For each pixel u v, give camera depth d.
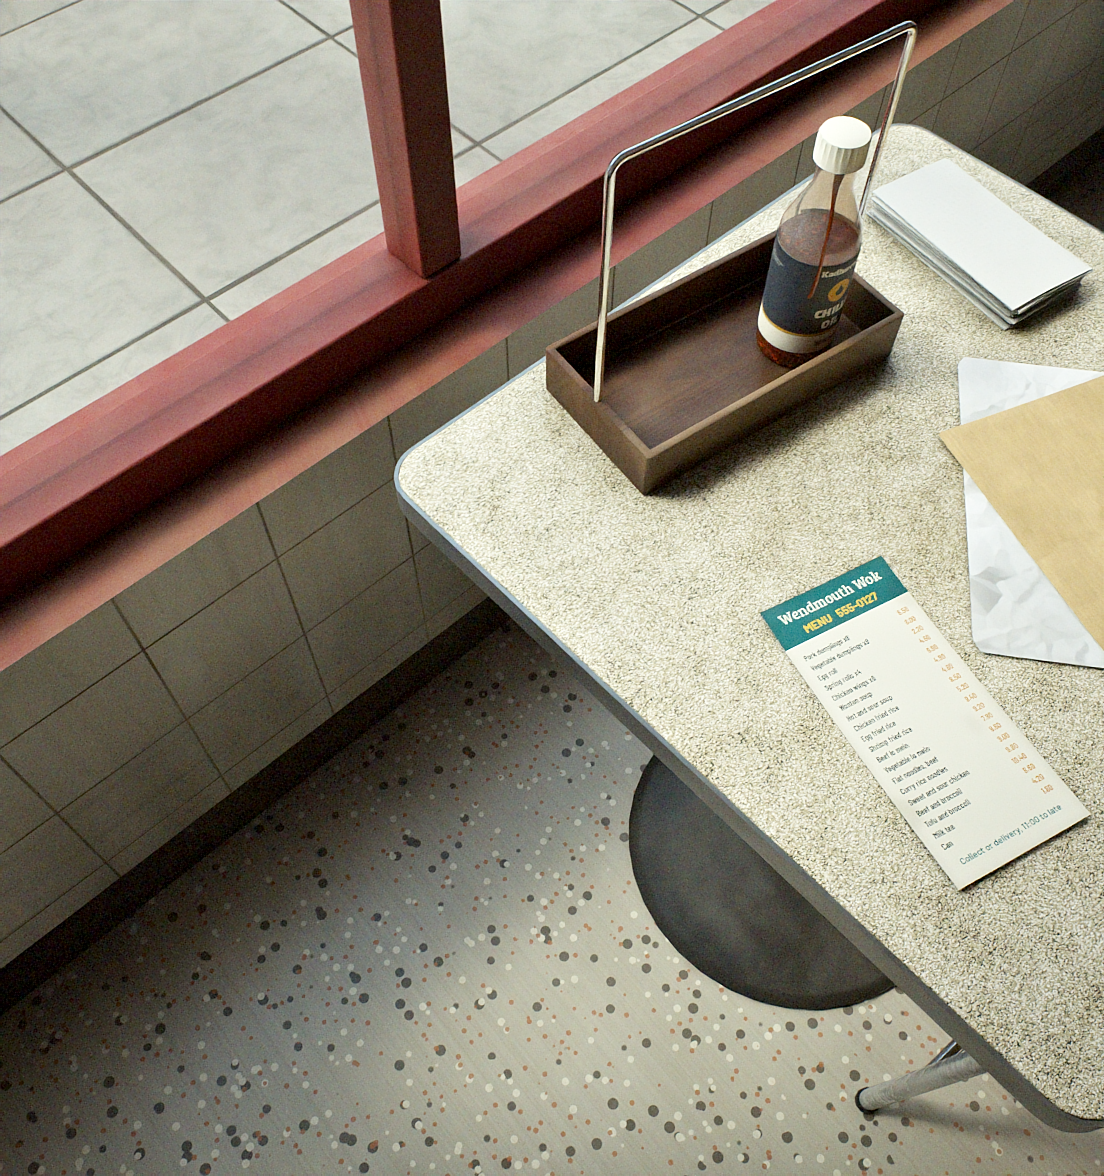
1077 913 0.666
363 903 1.412
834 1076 1.307
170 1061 1.315
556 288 1.206
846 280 0.815
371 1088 1.300
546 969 1.370
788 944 1.365
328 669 1.355
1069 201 2.097
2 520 0.974
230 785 1.370
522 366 1.225
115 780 1.191
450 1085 1.302
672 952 1.381
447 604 1.462
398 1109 1.288
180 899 1.414
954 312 0.922
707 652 0.757
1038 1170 1.256
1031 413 0.862
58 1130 1.277
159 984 1.360
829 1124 1.281
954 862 0.679
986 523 0.810
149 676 1.116
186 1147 1.268
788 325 0.846
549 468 0.838
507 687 1.570
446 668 1.585
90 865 1.265
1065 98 1.836
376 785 1.494
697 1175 1.254
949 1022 0.644
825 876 0.678
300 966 1.372
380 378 1.139
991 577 0.786
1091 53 1.790
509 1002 1.350
